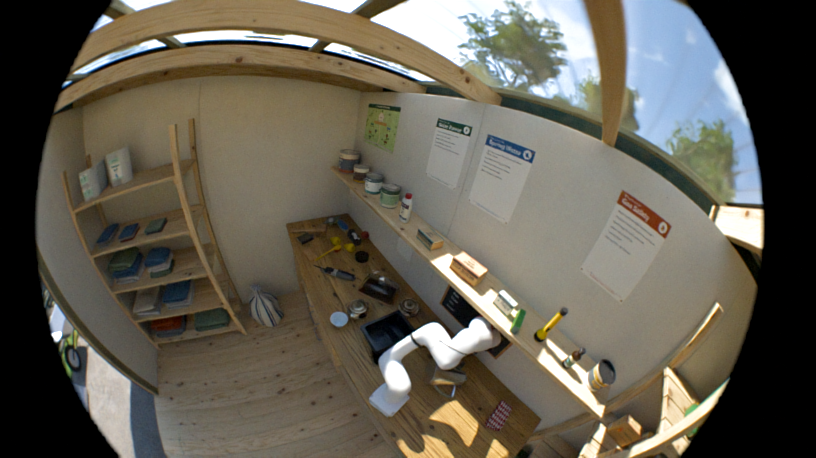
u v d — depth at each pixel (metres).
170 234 0.770
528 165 0.623
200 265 1.064
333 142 1.564
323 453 0.814
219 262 1.374
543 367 0.453
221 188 1.185
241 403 0.929
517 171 0.663
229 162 1.142
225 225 1.327
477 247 0.872
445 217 1.000
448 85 0.643
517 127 0.621
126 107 0.358
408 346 0.635
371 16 0.354
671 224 0.233
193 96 0.735
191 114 0.789
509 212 0.721
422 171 1.074
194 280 1.270
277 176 1.432
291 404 1.097
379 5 0.295
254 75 0.948
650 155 0.343
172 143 0.589
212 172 1.087
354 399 1.280
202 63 0.438
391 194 1.121
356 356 0.865
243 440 0.661
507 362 0.780
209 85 0.773
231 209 1.308
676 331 0.168
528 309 0.664
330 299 1.129
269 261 1.742
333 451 0.850
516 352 0.740
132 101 0.380
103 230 0.446
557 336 0.551
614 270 0.410
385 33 0.418
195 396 0.745
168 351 0.901
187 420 0.513
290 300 1.988
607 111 0.232
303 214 1.737
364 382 0.757
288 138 1.335
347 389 1.345
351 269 1.376
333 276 1.289
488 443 0.515
